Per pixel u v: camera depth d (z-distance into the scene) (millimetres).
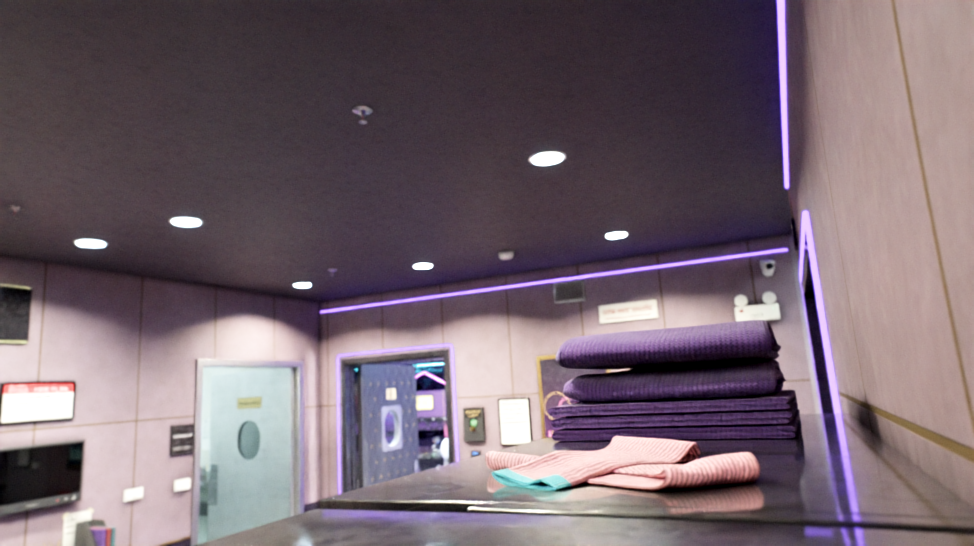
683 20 1632
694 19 1631
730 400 831
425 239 3755
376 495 530
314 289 5221
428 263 4454
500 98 1995
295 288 5122
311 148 2302
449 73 1821
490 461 630
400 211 3152
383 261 4298
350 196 2873
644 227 3789
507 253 4193
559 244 4105
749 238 4277
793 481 485
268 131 2140
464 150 2405
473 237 3777
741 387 831
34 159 2275
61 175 2436
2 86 1774
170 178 2525
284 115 2027
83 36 1558
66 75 1730
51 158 2273
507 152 2452
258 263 4131
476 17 1559
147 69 1717
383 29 1587
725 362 1124
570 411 924
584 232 3821
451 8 1517
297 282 4869
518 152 2459
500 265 4683
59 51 1617
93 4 1440
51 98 1850
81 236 3273
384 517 432
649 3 1549
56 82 1764
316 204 2961
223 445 5741
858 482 468
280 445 5430
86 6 1446
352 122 2105
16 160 2277
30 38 1558
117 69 1711
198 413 4542
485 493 505
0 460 3391
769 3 1586
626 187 2987
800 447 701
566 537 344
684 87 2003
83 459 3759
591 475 525
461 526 388
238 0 1447
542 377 4816
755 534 330
